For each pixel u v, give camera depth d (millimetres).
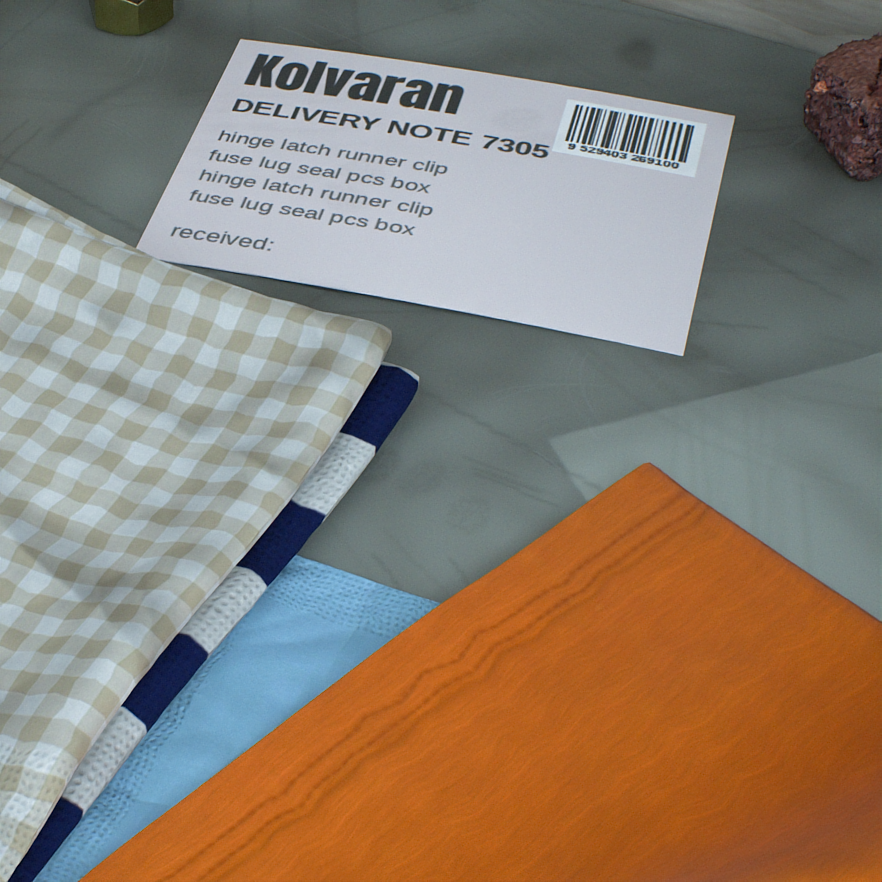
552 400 544
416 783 458
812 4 641
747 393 544
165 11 660
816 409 540
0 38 662
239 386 533
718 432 535
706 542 505
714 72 641
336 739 466
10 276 562
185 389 537
